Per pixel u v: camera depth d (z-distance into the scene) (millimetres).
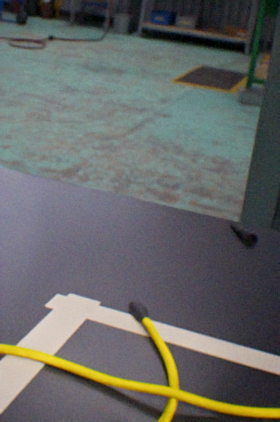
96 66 8061
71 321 591
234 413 492
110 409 486
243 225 854
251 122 6222
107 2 11454
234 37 10634
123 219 826
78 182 4133
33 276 661
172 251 755
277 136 1225
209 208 3973
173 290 668
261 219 1257
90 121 5567
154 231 802
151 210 865
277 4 7035
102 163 4545
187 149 5114
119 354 553
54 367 526
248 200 1258
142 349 564
